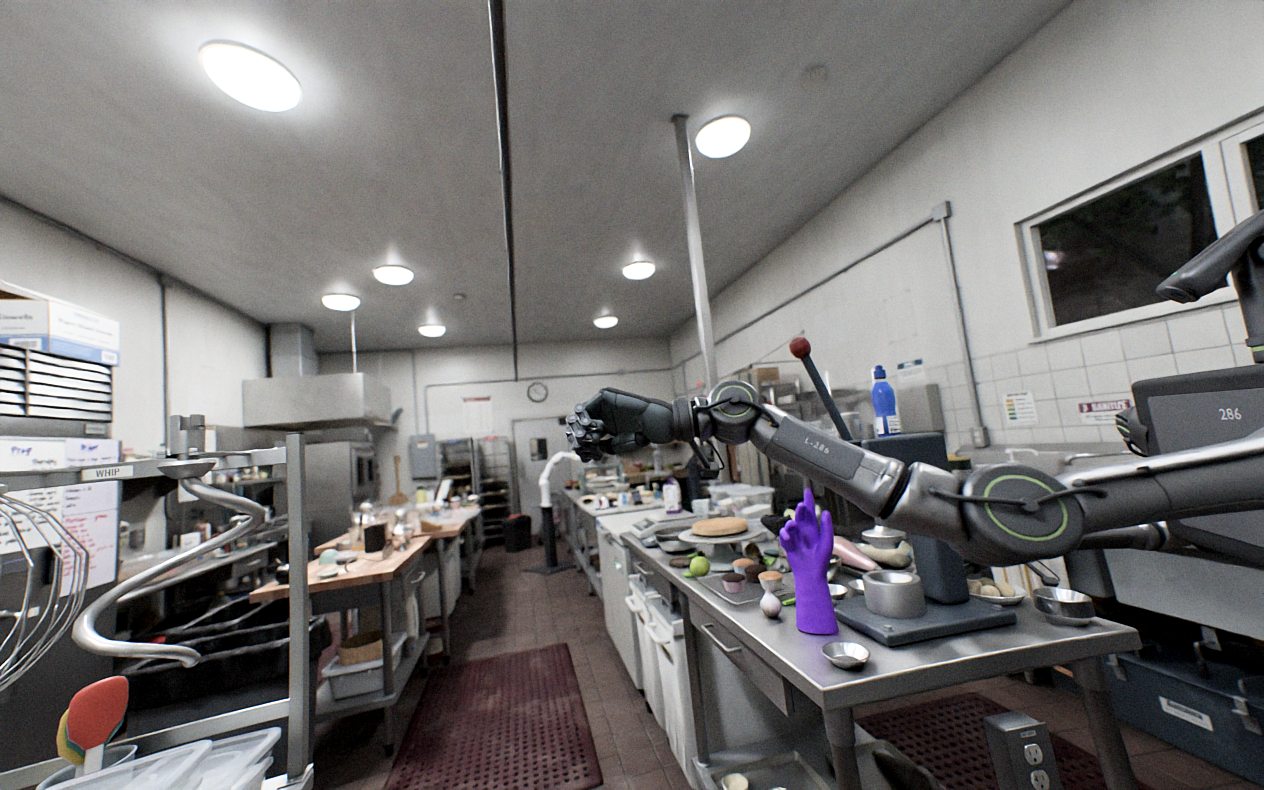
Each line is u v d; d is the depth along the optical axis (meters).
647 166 3.501
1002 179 2.891
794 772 1.597
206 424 4.934
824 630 1.061
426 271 4.988
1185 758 1.954
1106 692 1.014
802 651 0.993
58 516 2.346
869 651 0.923
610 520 3.348
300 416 5.690
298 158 3.060
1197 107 2.171
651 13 2.277
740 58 2.595
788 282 5.107
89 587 2.472
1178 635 2.351
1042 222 2.770
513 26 2.273
